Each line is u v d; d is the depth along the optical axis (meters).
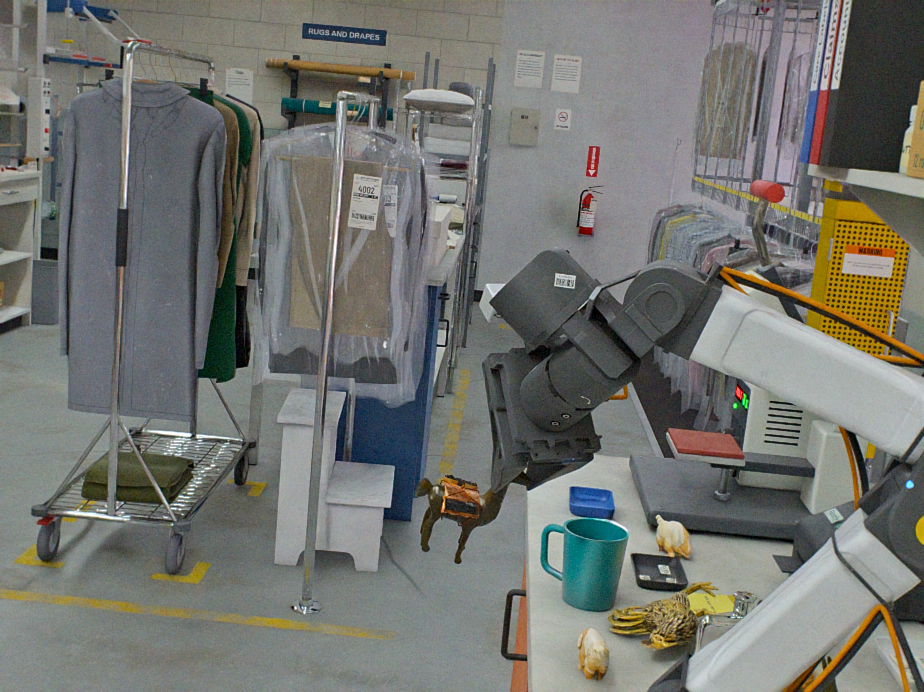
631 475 2.060
